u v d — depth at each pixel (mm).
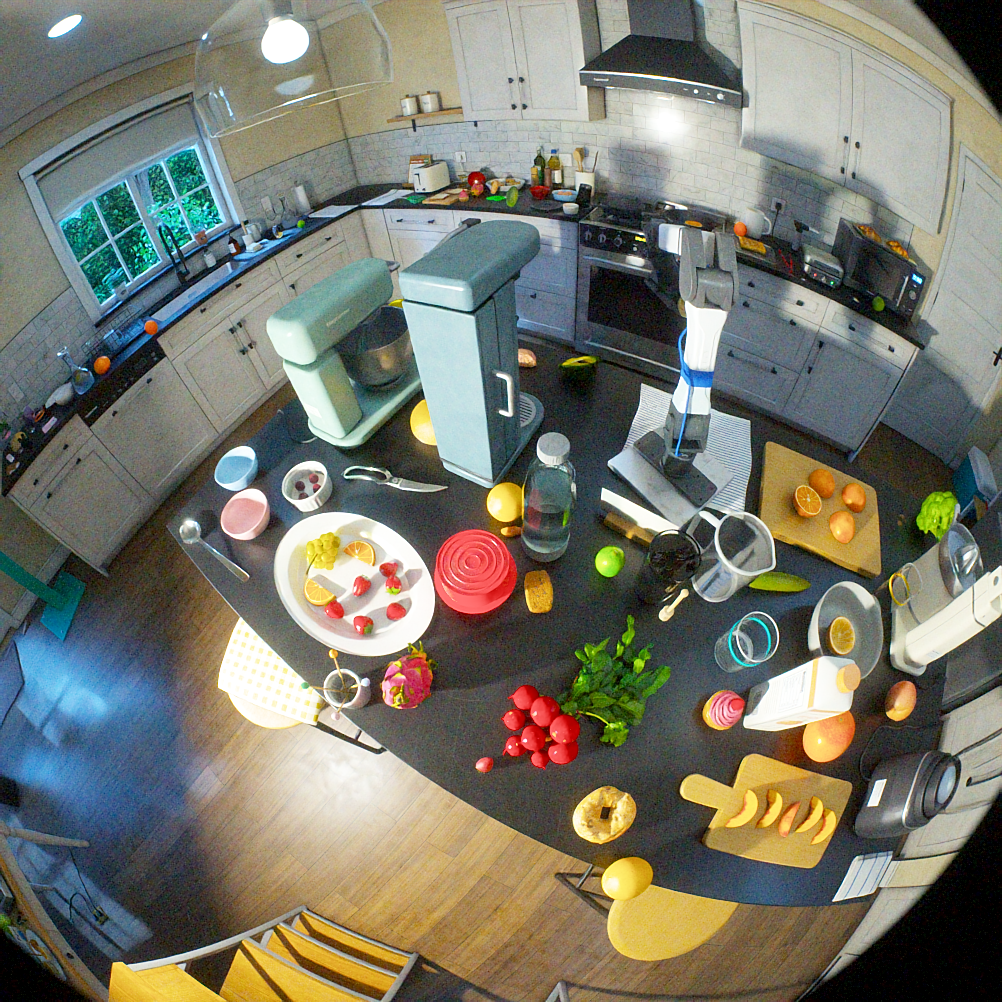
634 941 313
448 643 633
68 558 2025
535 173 2099
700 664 522
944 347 1023
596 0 1113
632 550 683
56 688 1377
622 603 624
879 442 1606
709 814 352
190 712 1355
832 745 292
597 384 974
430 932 705
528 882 822
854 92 527
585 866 826
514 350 662
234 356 2280
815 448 727
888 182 708
